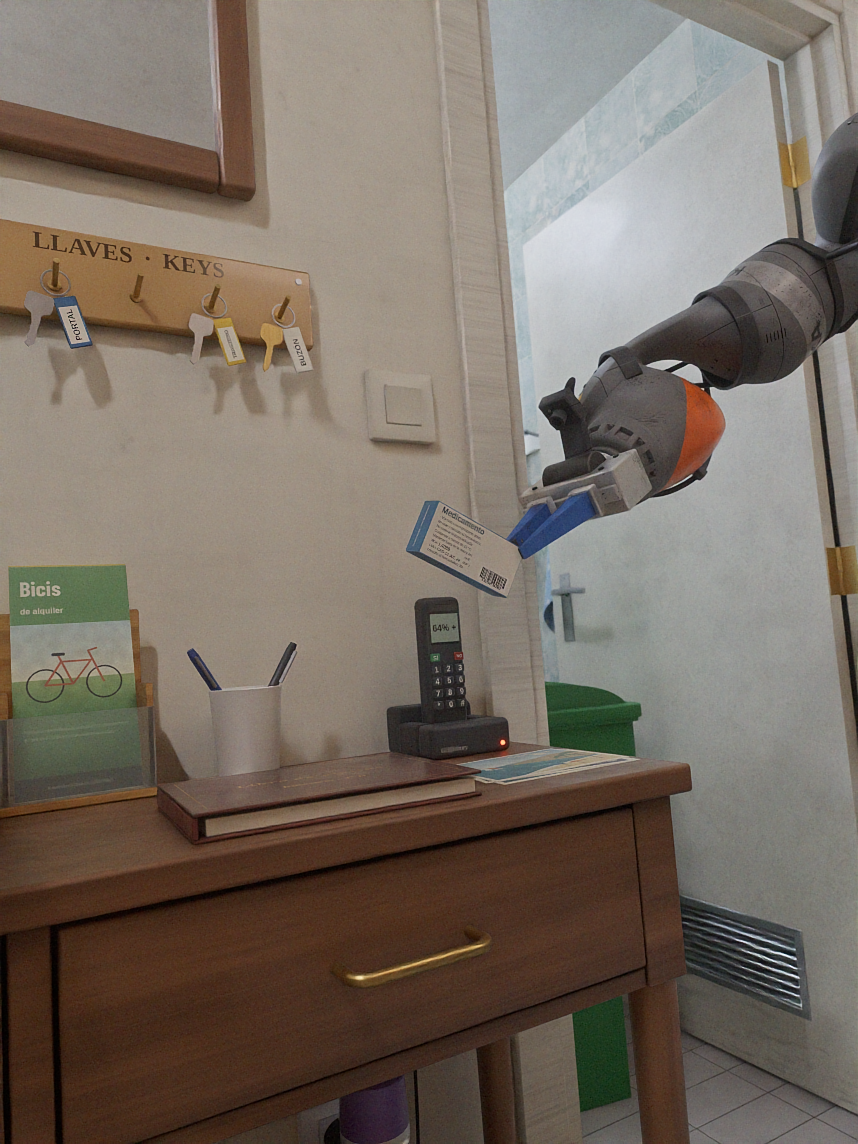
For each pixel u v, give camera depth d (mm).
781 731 1572
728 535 1672
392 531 931
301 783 585
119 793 675
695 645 1751
